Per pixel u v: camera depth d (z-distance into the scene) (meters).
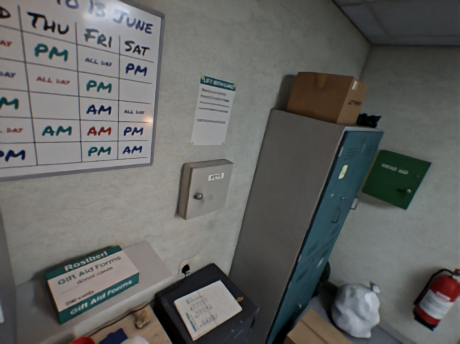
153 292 1.192
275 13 1.036
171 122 0.878
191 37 0.803
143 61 0.712
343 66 1.723
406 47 1.779
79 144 0.676
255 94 1.153
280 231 1.331
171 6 0.718
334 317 2.039
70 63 0.590
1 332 0.498
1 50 0.500
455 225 1.692
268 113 1.291
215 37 0.869
